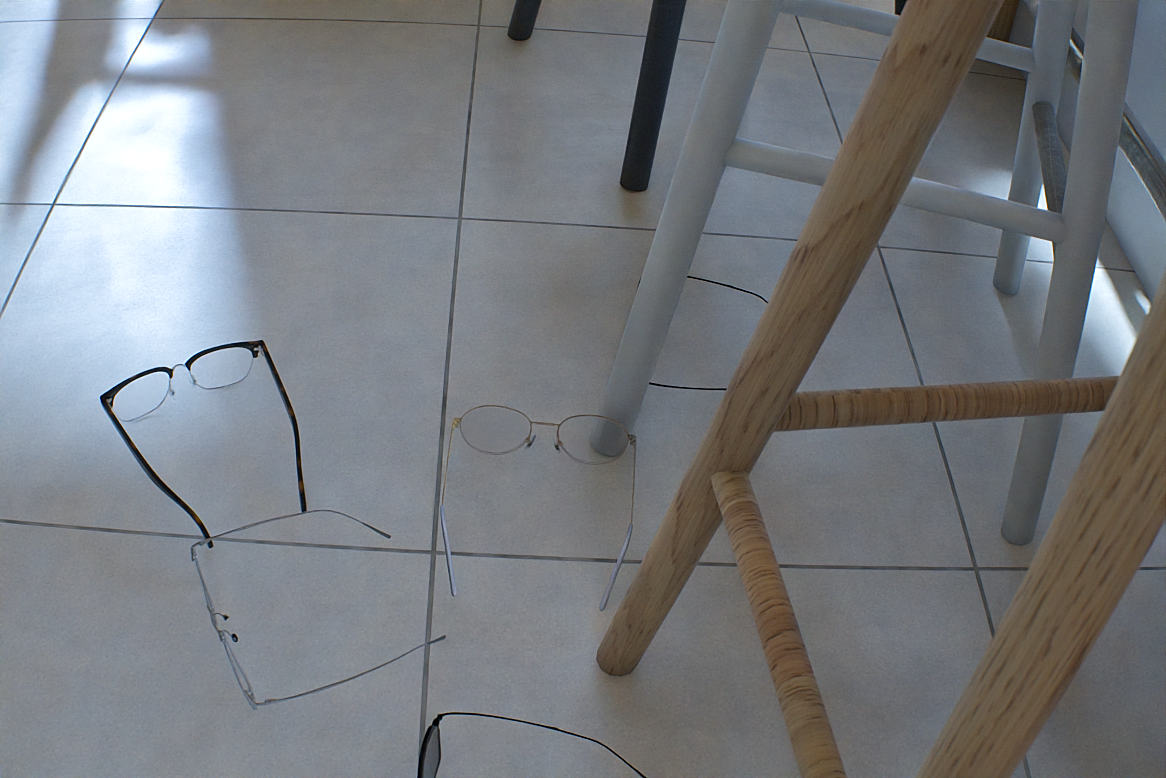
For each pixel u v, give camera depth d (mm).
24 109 1292
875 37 1576
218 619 837
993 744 407
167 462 937
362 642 837
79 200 1173
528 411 1014
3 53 1385
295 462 951
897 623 887
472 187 1235
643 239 1197
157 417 971
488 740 791
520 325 1090
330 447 966
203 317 1062
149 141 1257
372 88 1362
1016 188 1102
